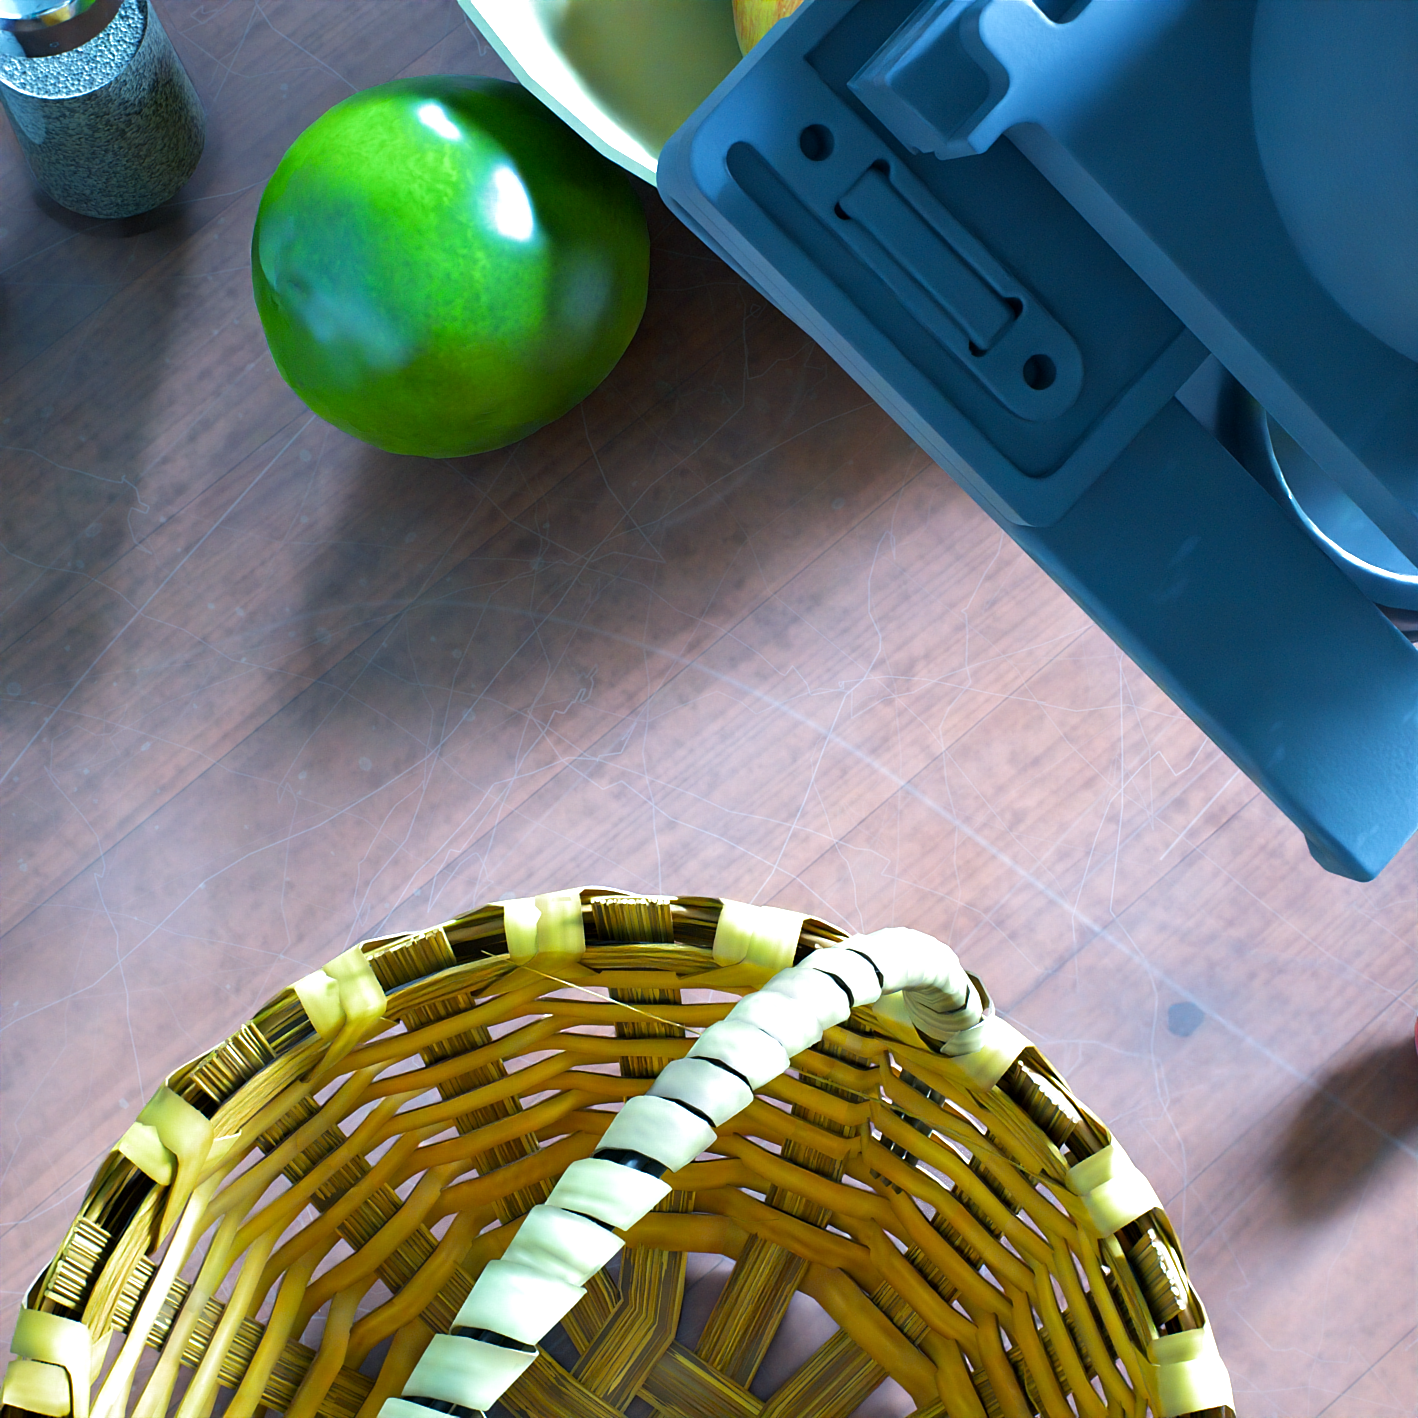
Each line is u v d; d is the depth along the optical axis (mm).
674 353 682
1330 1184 626
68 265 695
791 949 546
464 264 615
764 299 685
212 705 665
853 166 317
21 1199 637
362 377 624
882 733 656
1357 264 302
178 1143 534
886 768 654
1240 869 645
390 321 617
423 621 668
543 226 621
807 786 654
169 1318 563
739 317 684
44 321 691
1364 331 314
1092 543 334
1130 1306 535
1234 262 310
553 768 657
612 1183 417
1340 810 343
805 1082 589
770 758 656
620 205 638
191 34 709
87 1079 644
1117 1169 533
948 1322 608
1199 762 651
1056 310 326
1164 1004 638
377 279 616
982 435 323
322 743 661
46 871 656
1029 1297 589
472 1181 609
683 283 687
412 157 618
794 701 659
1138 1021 637
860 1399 615
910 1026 543
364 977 544
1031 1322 587
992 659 660
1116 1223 530
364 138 623
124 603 672
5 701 667
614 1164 418
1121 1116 632
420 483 677
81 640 670
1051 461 327
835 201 317
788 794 654
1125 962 640
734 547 669
